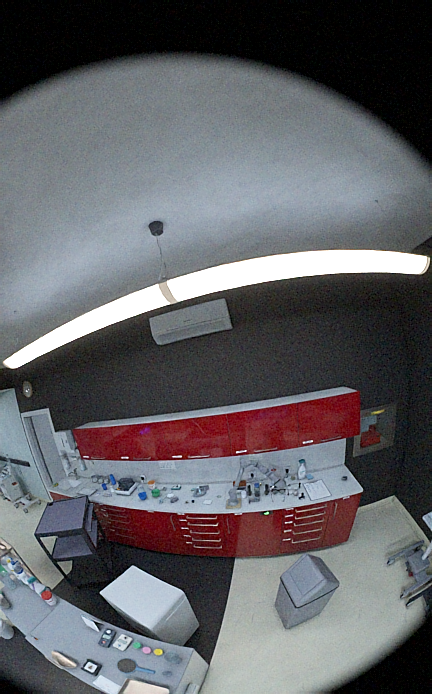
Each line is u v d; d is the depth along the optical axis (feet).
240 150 1.294
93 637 1.748
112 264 3.993
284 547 5.352
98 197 1.916
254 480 6.920
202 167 1.652
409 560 1.841
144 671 1.046
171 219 2.836
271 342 6.313
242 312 6.450
